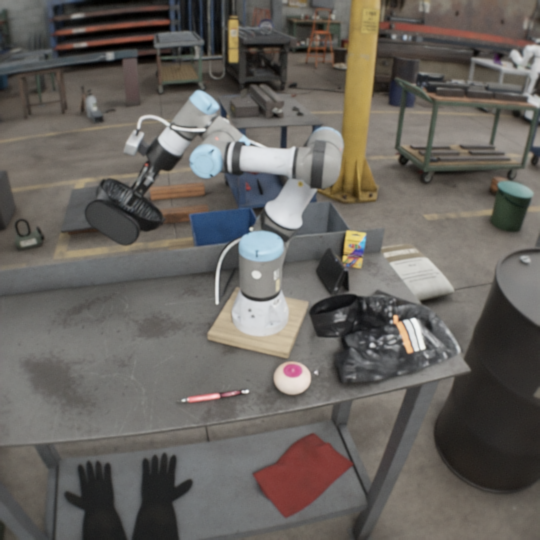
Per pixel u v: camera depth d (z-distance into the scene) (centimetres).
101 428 80.5
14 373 90.2
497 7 714.3
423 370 94.7
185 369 94.3
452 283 291.4
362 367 92.4
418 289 270.1
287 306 105.0
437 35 728.5
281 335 101.1
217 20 1076.3
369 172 391.5
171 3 908.3
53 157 476.2
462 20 719.3
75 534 123.3
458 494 167.1
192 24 994.1
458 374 94.0
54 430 79.1
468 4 703.0
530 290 142.2
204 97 91.6
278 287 98.1
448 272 302.0
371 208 377.9
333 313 99.7
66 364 93.6
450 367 95.2
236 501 138.0
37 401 84.5
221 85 765.4
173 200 383.3
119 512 131.8
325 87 768.4
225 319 105.2
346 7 1123.0
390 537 153.3
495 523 154.1
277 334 101.3
